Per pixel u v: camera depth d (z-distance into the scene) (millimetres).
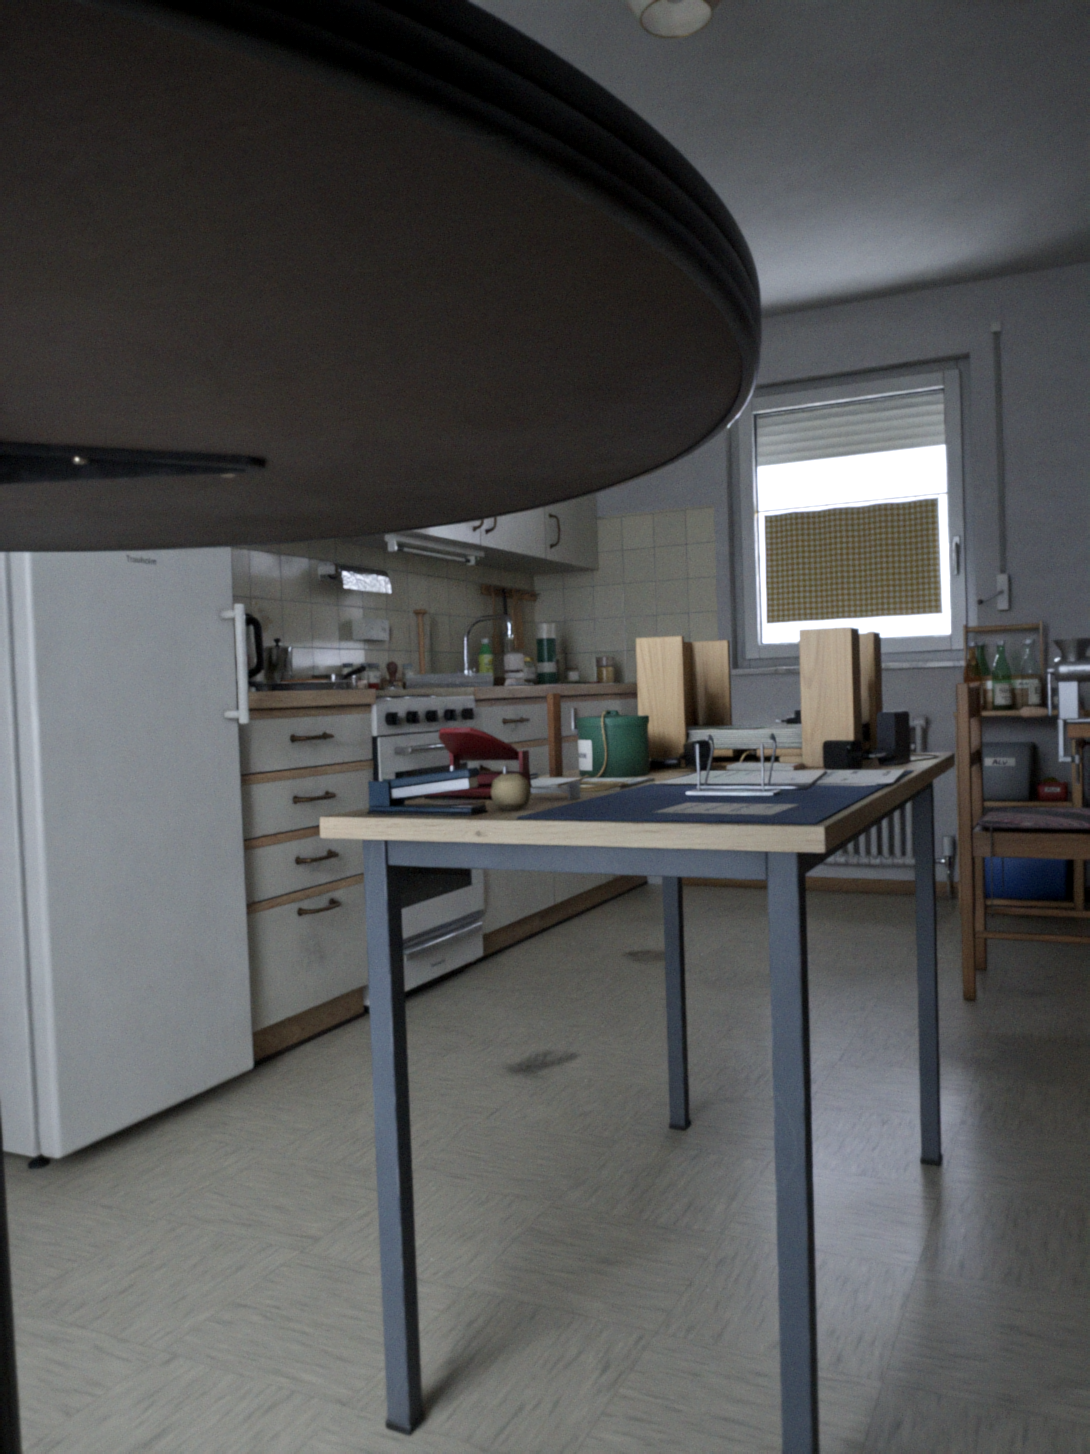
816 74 2857
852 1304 1581
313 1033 2922
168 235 350
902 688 4587
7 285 386
